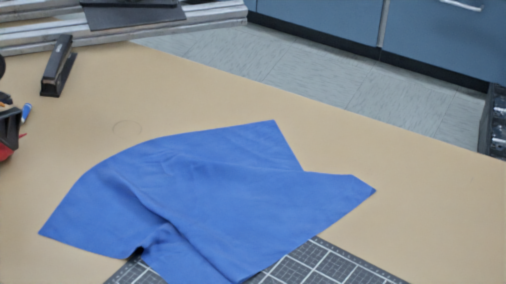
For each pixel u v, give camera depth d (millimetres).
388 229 1491
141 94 1733
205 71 1803
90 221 1463
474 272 1427
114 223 1463
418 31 3027
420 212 1526
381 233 1483
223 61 3185
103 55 1825
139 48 1851
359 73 3177
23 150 1589
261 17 3355
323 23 3171
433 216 1520
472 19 2917
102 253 1412
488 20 2895
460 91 3130
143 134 1642
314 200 1529
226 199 1517
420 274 1418
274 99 1745
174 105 1712
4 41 1782
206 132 1654
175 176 1557
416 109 3035
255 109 1717
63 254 1406
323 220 1497
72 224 1456
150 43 3245
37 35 1797
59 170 1554
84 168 1562
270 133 1663
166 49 3222
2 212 1469
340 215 1508
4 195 1499
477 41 2953
